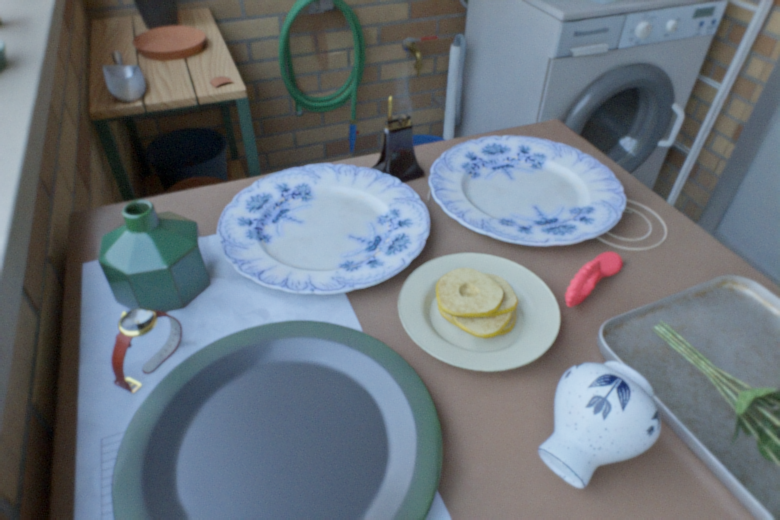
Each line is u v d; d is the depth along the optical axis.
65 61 1.071
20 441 0.462
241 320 0.588
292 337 0.544
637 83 1.675
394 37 1.922
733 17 1.743
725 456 0.474
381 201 0.730
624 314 0.576
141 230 0.561
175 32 1.420
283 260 0.650
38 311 0.588
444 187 0.744
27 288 0.564
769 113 1.646
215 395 0.508
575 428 0.436
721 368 0.544
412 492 0.427
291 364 0.535
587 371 0.447
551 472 0.463
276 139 2.001
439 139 2.151
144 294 0.571
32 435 0.489
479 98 1.980
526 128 0.916
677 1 1.572
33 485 0.465
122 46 1.384
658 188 2.197
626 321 0.586
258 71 1.822
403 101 2.098
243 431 0.480
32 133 0.662
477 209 0.715
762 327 0.586
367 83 1.998
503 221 0.697
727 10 1.753
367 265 0.631
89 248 0.675
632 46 1.625
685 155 2.041
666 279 0.643
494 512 0.438
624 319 0.583
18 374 0.491
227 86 1.214
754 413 0.482
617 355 0.555
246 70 1.805
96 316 0.590
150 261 0.557
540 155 0.816
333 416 0.492
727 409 0.509
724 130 1.864
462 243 0.689
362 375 0.522
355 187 0.753
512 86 1.765
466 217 0.692
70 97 1.028
